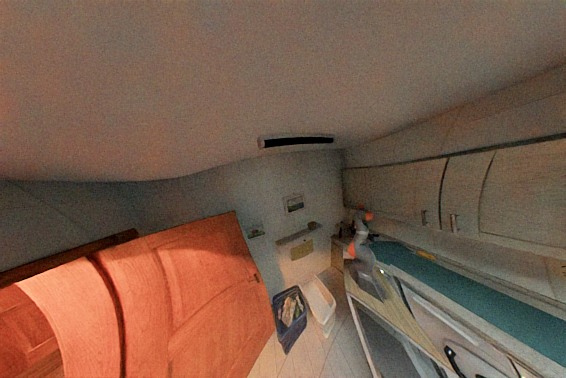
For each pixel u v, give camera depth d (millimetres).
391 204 1214
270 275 1666
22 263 755
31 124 341
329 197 1944
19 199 788
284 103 309
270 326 1480
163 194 1064
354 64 242
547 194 863
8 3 177
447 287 1137
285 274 1776
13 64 227
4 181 790
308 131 690
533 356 957
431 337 1237
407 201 1117
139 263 916
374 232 1716
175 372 1130
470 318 1020
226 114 295
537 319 1084
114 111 270
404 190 1109
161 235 926
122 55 187
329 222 2009
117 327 978
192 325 1111
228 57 174
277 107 329
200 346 1167
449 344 1147
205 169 1180
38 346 2538
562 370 945
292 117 436
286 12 159
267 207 1551
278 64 191
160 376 1088
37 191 817
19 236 762
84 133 352
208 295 1127
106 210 919
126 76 206
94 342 971
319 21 174
